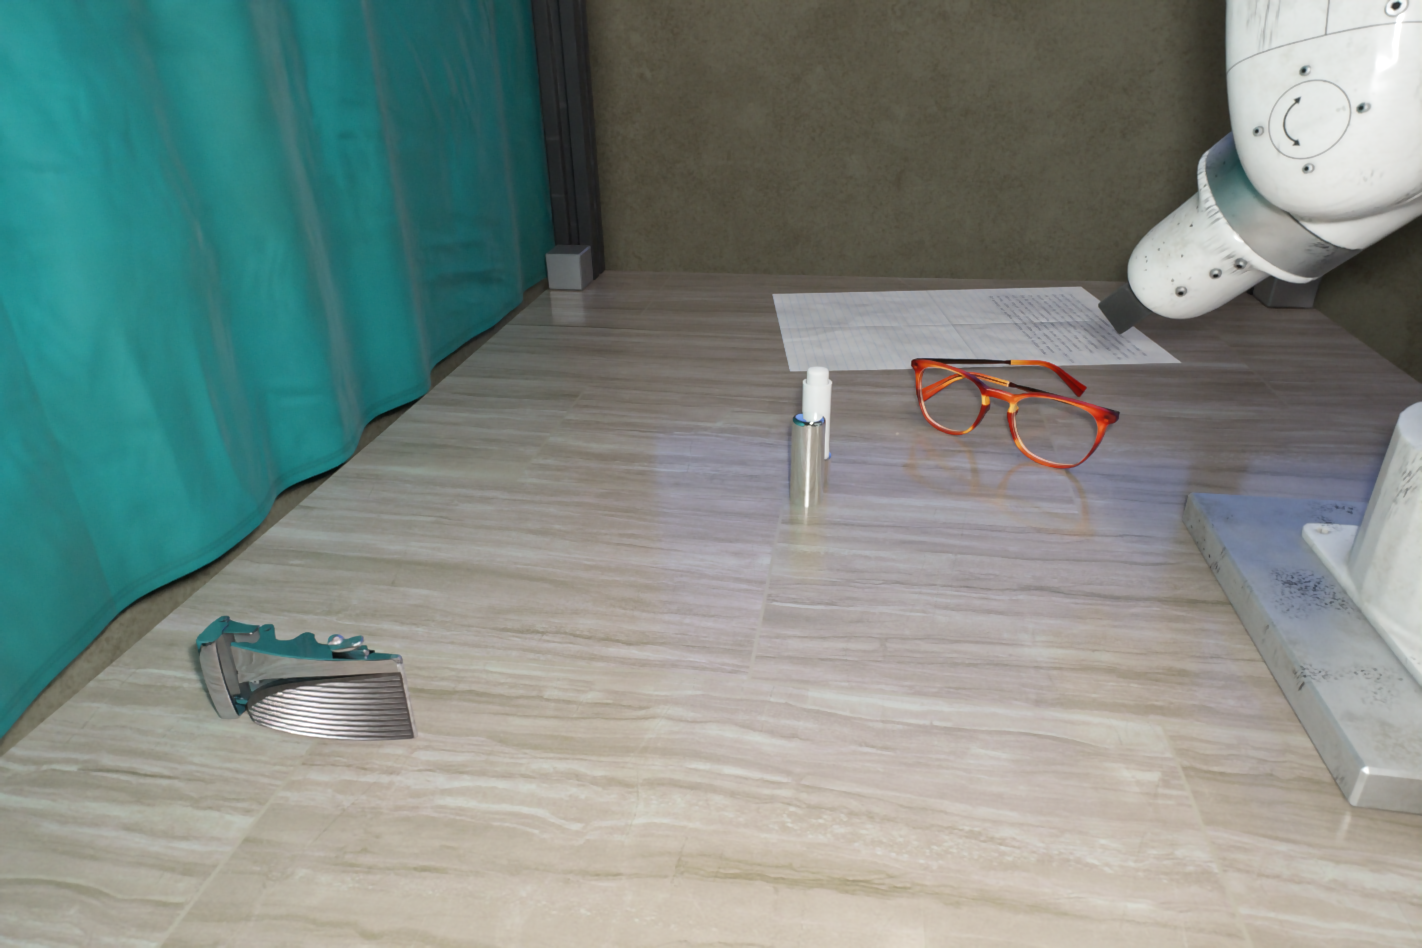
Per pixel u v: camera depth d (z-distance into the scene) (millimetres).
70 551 413
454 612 440
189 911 300
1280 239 408
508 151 864
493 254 821
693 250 1470
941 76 1307
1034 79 1291
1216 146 432
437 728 370
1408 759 325
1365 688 357
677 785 341
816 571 466
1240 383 676
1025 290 896
